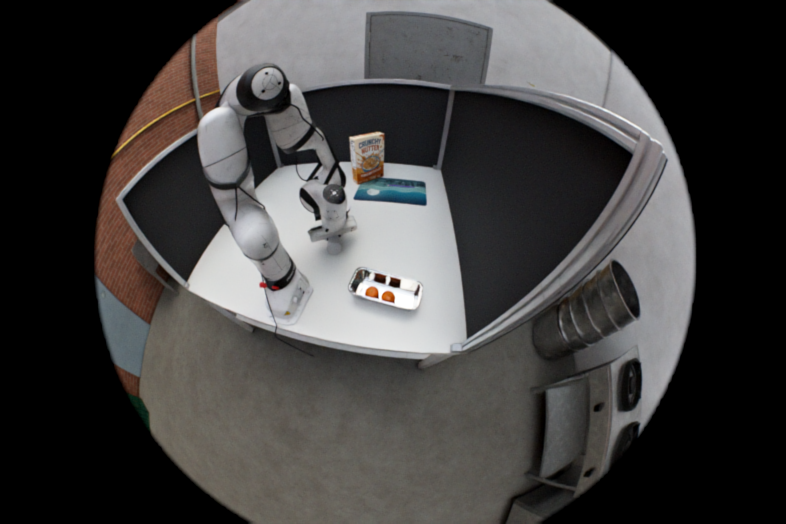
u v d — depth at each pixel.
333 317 0.583
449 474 0.593
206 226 0.709
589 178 0.139
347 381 1.036
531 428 0.727
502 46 0.521
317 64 0.769
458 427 0.838
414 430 0.840
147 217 0.265
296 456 0.611
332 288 0.651
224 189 0.244
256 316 0.548
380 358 1.155
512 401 0.912
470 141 0.638
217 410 0.634
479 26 0.430
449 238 0.838
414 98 0.909
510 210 0.376
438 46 0.655
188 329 0.982
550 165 0.221
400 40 0.642
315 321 0.568
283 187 1.101
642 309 0.403
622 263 0.677
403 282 0.631
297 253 0.743
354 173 1.057
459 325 0.584
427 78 0.886
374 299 0.565
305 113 0.319
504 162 0.390
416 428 0.849
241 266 0.678
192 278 0.596
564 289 0.188
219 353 0.959
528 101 0.221
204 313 1.140
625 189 0.071
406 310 0.602
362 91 0.882
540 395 0.895
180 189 0.453
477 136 0.558
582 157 0.143
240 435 0.577
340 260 0.731
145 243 0.264
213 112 0.142
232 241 0.772
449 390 1.016
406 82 0.802
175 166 0.369
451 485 0.522
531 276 0.287
